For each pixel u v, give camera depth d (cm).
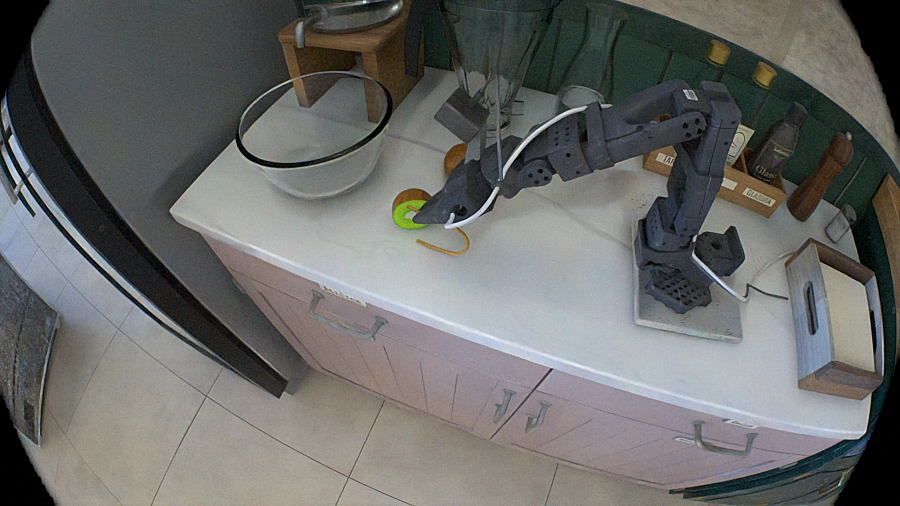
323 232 49.2
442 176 55.1
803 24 36.6
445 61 72.6
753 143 58.1
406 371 76.1
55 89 28.4
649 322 40.6
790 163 56.5
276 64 68.5
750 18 42.3
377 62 53.1
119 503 89.3
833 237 48.9
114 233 45.6
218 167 56.8
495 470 109.4
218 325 77.2
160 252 55.8
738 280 45.2
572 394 52.1
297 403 120.3
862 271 38.1
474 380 64.4
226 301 76.4
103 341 127.2
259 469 106.4
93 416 107.6
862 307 36.0
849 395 32.1
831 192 54.7
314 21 47.6
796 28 38.3
